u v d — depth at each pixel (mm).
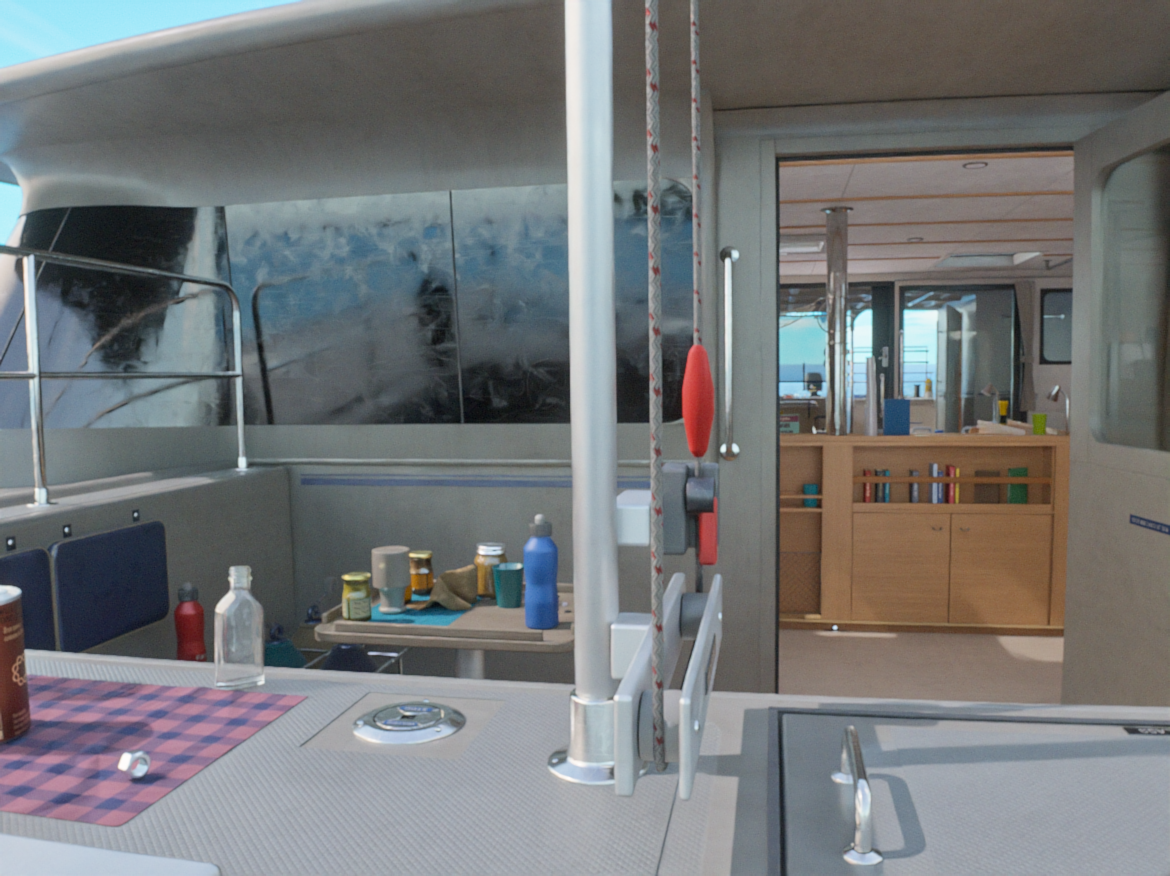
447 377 2936
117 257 2856
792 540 4545
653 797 610
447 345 2917
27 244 2801
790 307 10557
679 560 2882
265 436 3090
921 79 2373
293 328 3005
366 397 3000
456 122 2682
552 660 2987
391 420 2998
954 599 4260
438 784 633
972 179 3642
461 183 2810
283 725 744
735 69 2292
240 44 2106
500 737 718
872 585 4327
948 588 4262
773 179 2731
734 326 2793
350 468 3068
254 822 576
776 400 2830
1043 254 5933
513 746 700
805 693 3540
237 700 801
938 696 3467
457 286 2876
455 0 1941
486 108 2607
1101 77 2371
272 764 667
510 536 2980
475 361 2909
